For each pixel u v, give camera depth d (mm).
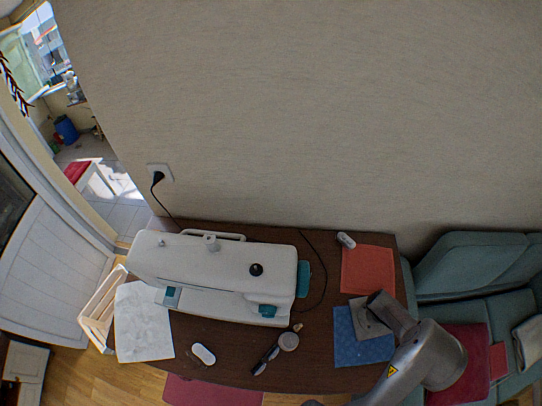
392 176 549
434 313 799
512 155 391
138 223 1689
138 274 397
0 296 467
